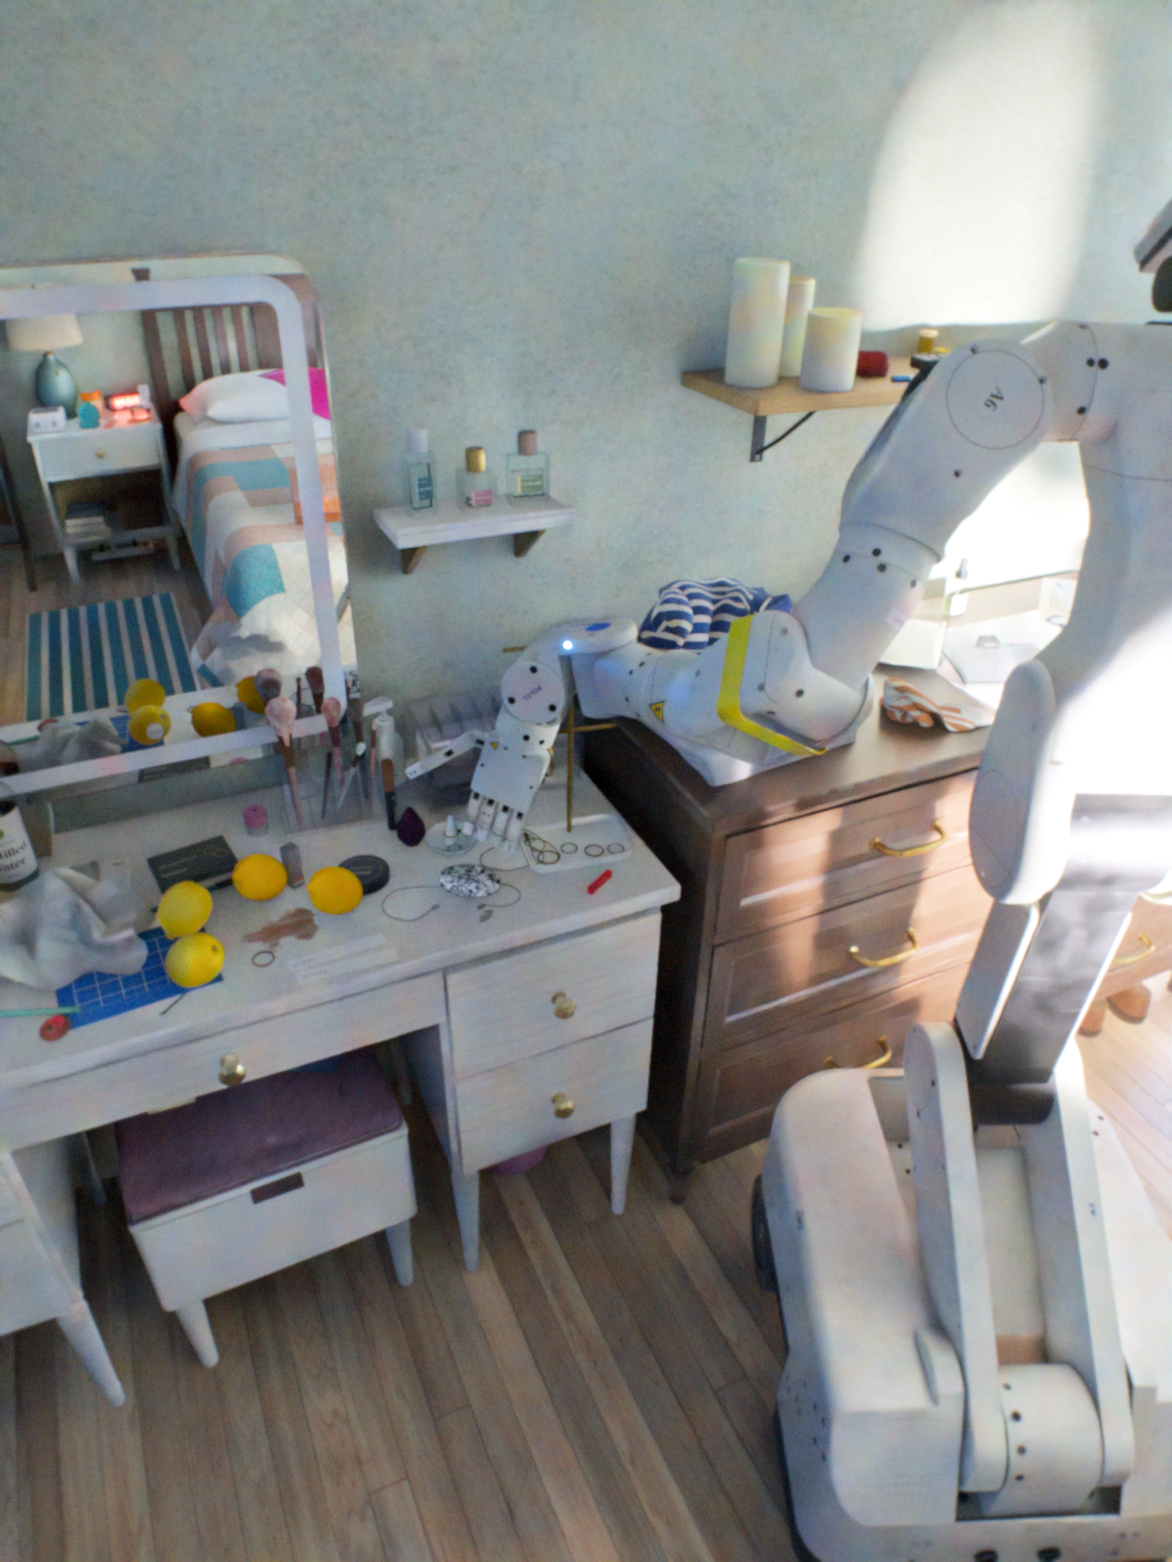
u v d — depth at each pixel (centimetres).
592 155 128.8
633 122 128.7
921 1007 176.2
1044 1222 128.3
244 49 107.9
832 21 132.2
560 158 127.4
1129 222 169.2
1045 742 97.1
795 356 145.9
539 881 135.0
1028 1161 133.4
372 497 139.9
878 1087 156.6
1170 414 84.1
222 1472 139.8
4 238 107.6
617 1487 139.3
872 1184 138.7
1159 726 96.8
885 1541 116.8
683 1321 160.1
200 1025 113.2
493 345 136.1
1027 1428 111.9
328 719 139.9
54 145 105.3
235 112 110.7
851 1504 114.0
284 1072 144.9
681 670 98.4
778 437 155.2
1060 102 152.2
